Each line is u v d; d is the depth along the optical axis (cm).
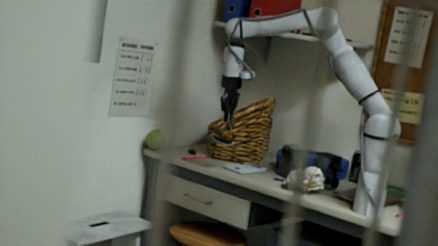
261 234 328.5
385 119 228.3
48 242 17.1
